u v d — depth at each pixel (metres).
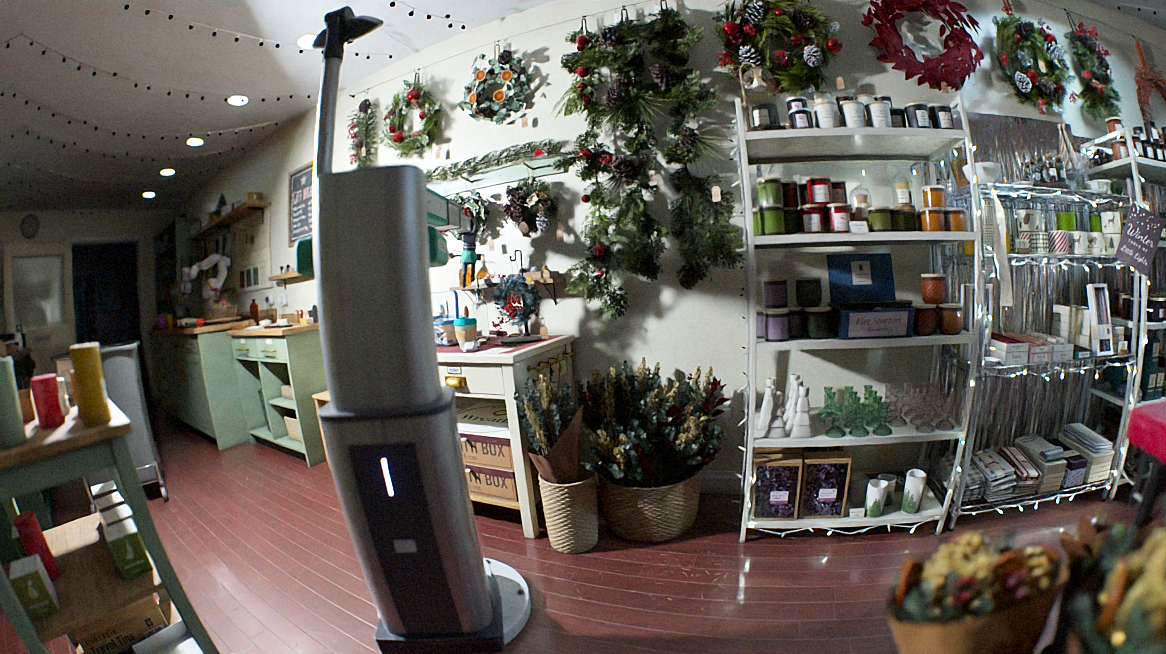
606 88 1.784
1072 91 0.917
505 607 1.077
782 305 1.362
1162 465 0.238
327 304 0.755
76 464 0.352
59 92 0.886
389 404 0.795
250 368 2.500
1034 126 1.112
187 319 2.390
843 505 1.277
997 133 1.197
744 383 1.730
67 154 1.460
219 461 2.074
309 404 2.201
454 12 1.790
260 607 0.934
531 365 1.613
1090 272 1.042
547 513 1.445
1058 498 0.915
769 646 0.869
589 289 1.774
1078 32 0.807
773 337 1.279
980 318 1.055
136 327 4.973
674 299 1.795
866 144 1.238
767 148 1.372
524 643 0.972
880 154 1.340
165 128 1.937
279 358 2.123
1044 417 1.221
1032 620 0.227
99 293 4.448
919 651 0.318
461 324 1.626
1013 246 1.148
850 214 1.193
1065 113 1.025
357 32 0.904
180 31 1.131
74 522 0.487
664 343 1.829
